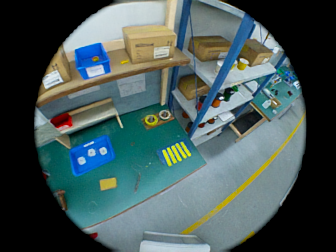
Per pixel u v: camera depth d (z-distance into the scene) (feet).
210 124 4.683
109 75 1.600
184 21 2.090
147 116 3.427
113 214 2.235
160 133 3.363
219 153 5.930
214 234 4.061
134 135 3.238
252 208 4.666
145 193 2.537
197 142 5.600
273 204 4.767
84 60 1.742
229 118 4.959
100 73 1.555
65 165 2.583
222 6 1.325
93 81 1.505
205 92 3.612
